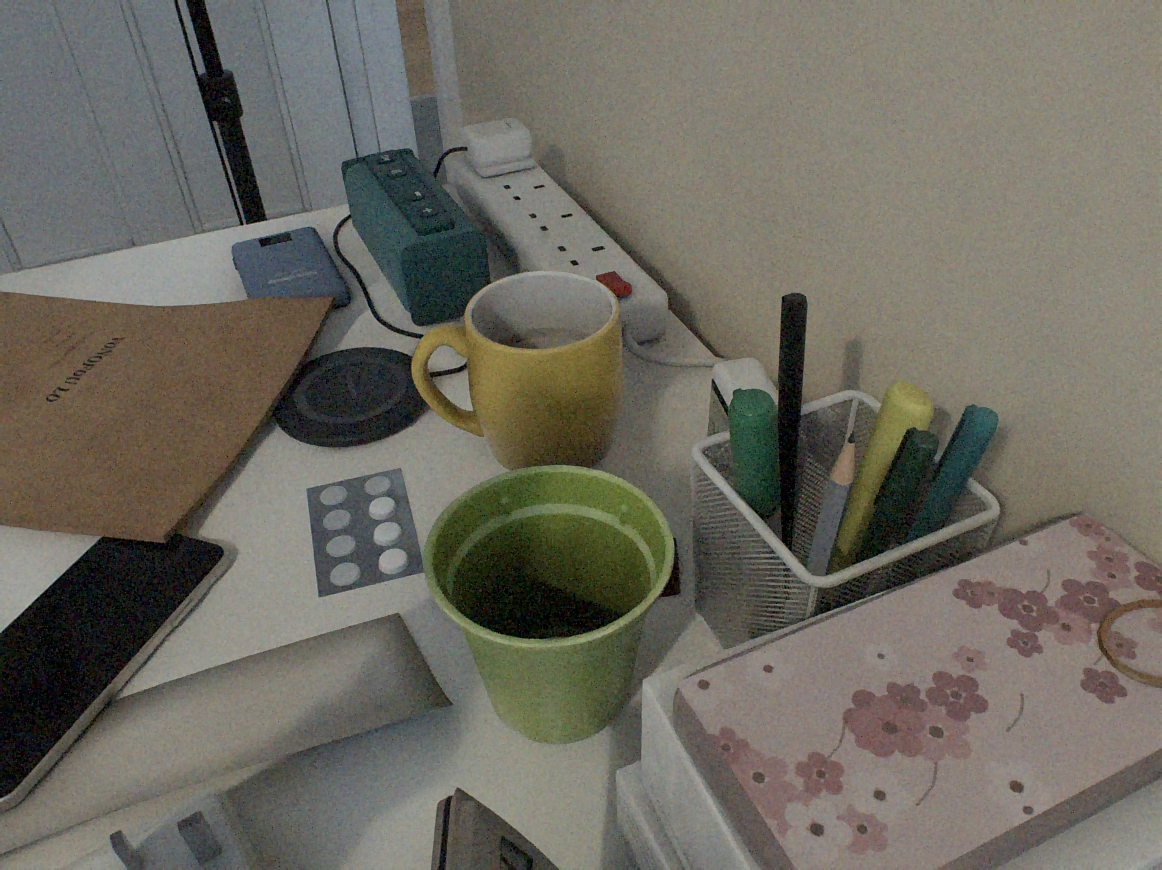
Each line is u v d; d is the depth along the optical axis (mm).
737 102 525
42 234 1764
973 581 276
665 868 286
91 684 398
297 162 1862
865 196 443
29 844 353
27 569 465
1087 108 320
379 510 483
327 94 1807
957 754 232
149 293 677
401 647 418
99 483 504
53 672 404
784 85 479
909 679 250
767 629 357
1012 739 235
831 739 237
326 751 379
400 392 554
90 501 490
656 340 604
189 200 1823
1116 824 228
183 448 525
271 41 1716
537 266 622
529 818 353
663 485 496
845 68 431
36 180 1707
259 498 500
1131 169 311
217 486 498
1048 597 270
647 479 500
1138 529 349
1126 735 235
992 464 413
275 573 457
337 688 402
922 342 434
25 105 1631
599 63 685
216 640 426
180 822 300
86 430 545
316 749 380
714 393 463
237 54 1716
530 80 834
